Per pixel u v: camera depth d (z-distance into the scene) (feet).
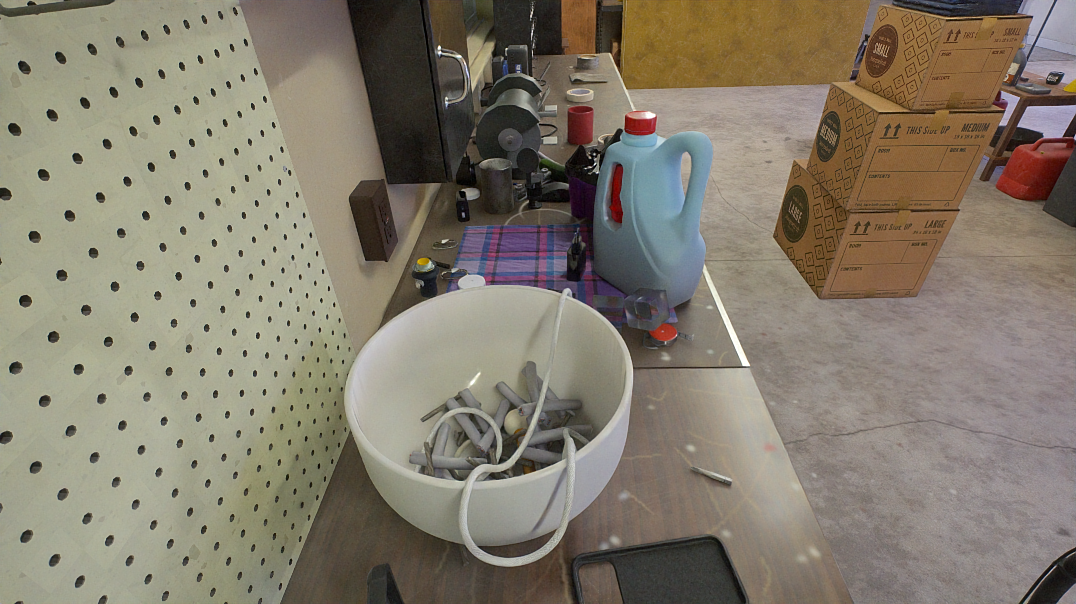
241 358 1.522
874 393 6.360
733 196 11.013
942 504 5.141
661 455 2.158
